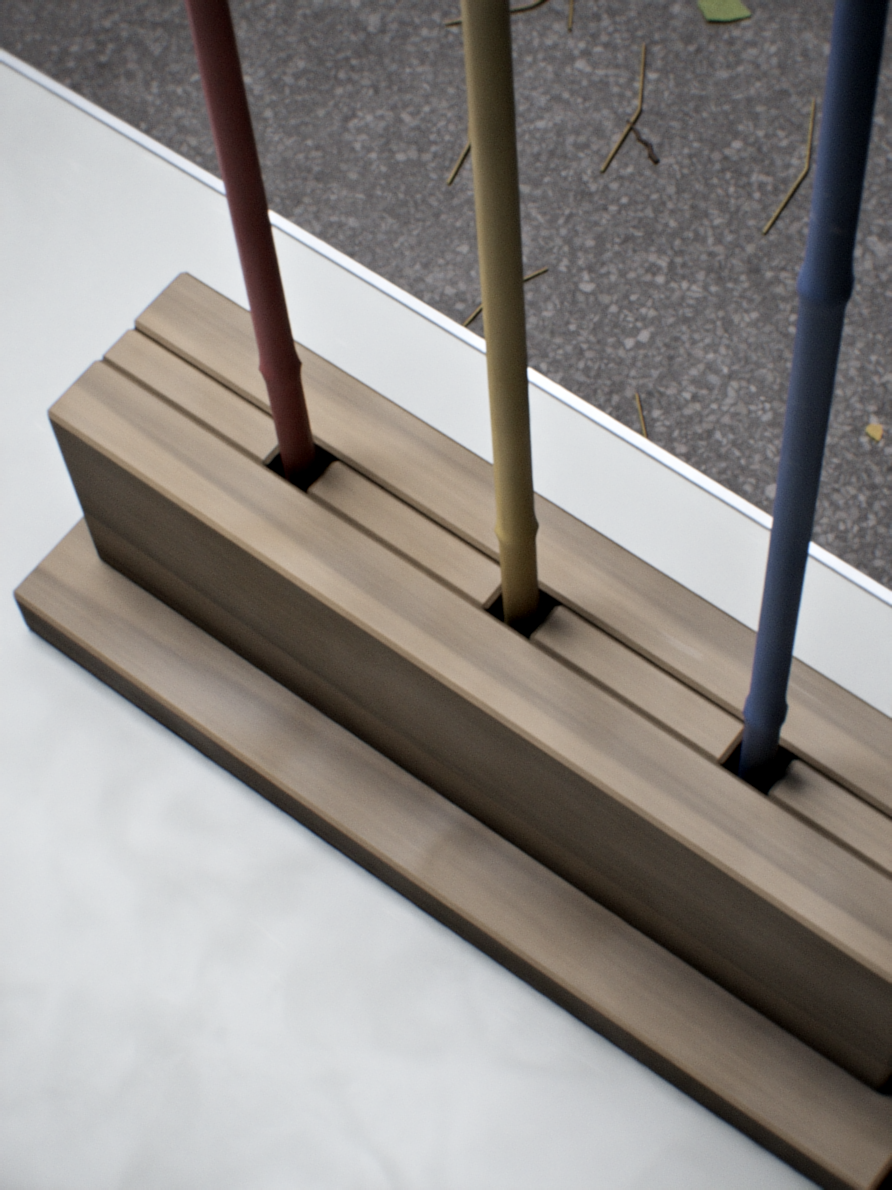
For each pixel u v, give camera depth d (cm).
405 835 62.4
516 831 61.0
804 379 40.3
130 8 168.8
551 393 70.5
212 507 58.3
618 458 69.5
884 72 163.3
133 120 164.2
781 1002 58.0
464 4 38.3
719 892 54.9
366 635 57.0
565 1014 62.2
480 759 58.6
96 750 66.1
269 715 64.1
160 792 65.5
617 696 55.8
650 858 56.2
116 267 73.4
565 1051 61.7
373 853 62.3
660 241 157.6
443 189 160.3
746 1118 59.1
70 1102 61.6
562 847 59.7
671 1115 60.8
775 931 54.5
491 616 56.8
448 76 164.6
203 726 64.0
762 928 54.9
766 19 165.8
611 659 56.2
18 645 67.7
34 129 76.0
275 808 65.1
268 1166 60.7
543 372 153.4
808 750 54.8
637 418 151.6
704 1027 59.7
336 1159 60.7
